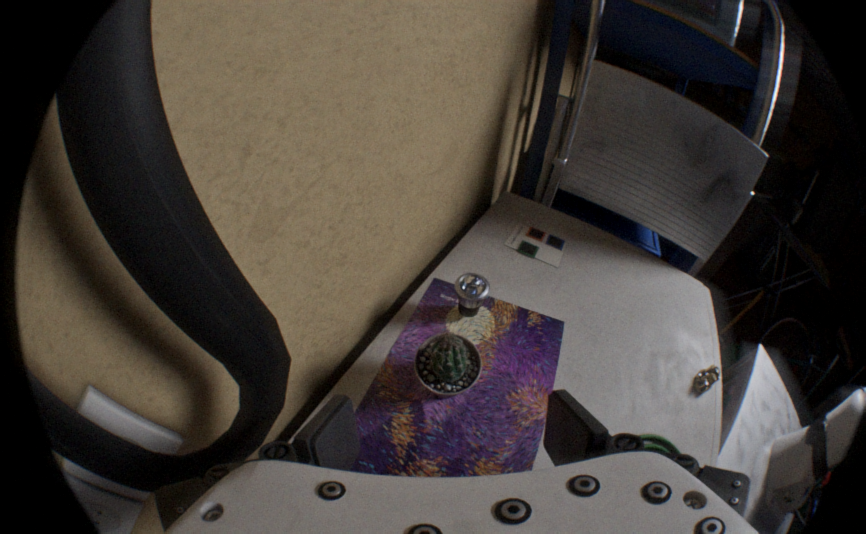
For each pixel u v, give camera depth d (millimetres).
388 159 197
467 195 379
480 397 228
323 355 226
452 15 158
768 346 1078
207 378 112
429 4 132
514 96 368
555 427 91
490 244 371
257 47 68
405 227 268
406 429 204
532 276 334
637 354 257
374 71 137
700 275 1281
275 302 153
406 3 117
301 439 63
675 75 579
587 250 377
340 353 251
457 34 179
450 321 283
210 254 55
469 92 250
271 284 145
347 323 243
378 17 110
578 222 427
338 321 229
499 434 204
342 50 108
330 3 80
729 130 192
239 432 80
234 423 79
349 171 167
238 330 71
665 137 272
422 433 203
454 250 359
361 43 115
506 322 285
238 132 86
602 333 277
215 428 121
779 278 1534
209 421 115
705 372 220
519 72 340
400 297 326
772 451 125
